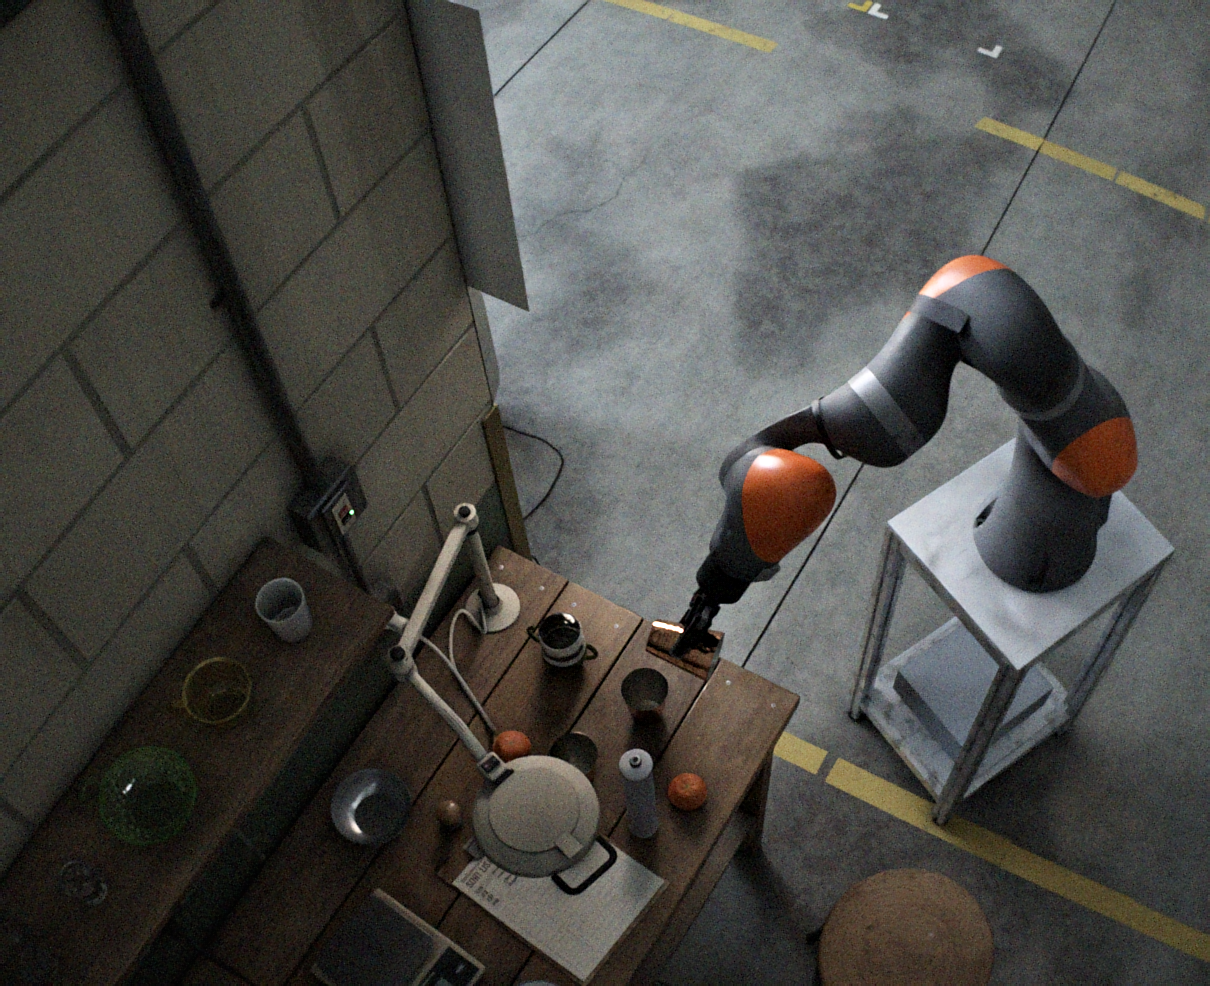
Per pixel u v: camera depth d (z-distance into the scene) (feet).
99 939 4.903
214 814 5.186
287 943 6.941
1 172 3.707
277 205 5.005
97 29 3.790
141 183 4.288
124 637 5.265
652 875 7.023
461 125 5.605
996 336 5.614
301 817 7.350
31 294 4.048
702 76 14.721
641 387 12.363
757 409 12.135
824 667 10.697
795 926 9.546
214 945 6.948
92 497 4.757
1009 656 7.479
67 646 4.960
